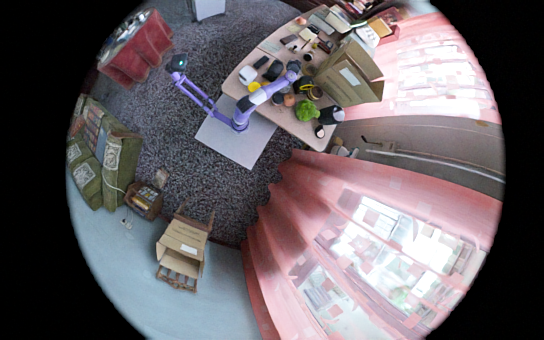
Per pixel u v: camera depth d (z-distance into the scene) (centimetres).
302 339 25.0
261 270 88.6
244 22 95.5
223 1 48.0
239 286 91.5
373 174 59.5
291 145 159.7
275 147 152.8
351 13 78.1
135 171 80.8
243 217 154.3
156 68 70.2
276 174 159.8
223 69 110.2
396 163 60.2
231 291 79.9
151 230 78.6
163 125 97.6
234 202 146.8
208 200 134.3
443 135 32.3
